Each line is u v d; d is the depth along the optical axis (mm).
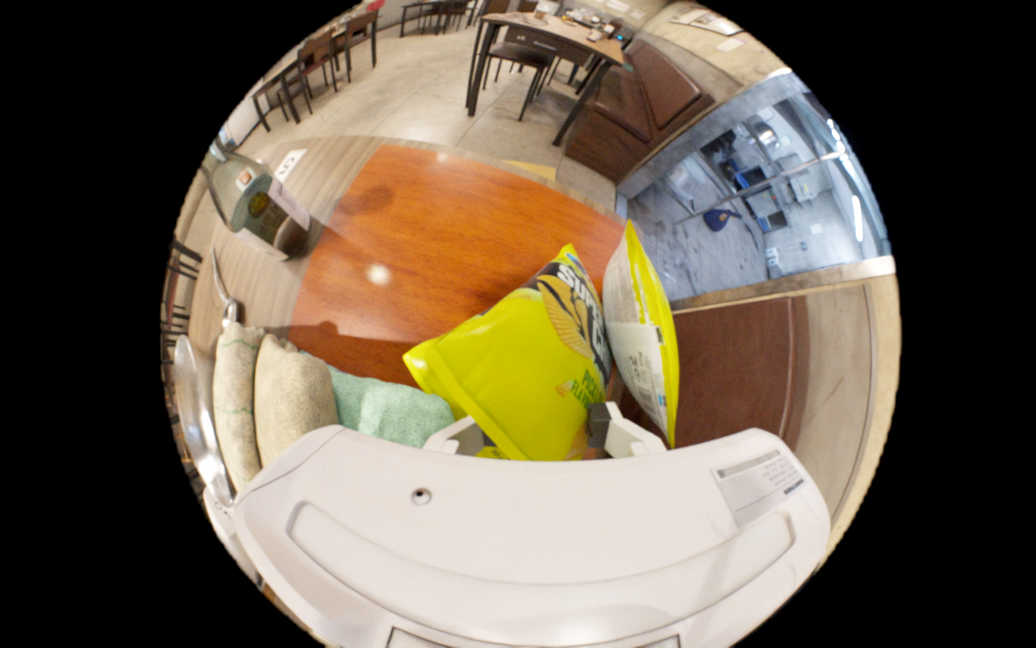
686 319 483
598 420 91
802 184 1055
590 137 903
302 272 132
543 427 89
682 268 1357
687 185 1020
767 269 2564
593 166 1117
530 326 92
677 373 89
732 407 305
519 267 198
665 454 57
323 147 127
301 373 67
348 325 148
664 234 1319
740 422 277
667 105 581
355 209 149
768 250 2578
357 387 107
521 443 85
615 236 238
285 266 124
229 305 84
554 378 93
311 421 67
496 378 79
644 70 769
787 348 215
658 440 72
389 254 161
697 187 1015
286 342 118
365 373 151
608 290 120
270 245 86
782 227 2226
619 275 100
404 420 107
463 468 56
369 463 52
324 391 80
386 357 158
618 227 241
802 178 964
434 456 60
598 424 92
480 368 77
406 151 164
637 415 574
